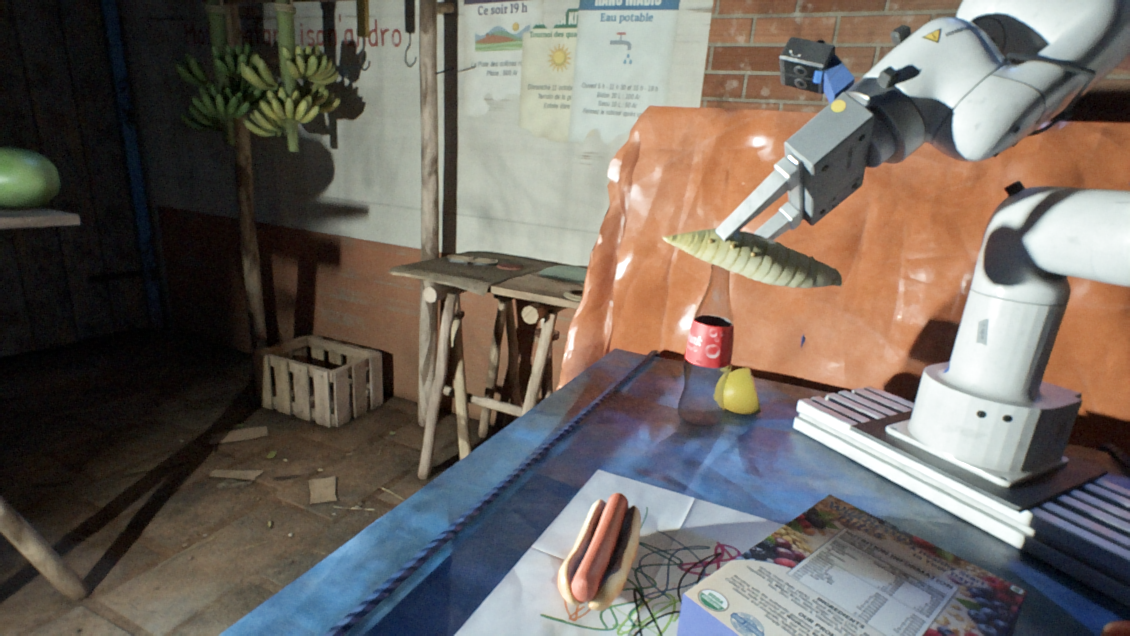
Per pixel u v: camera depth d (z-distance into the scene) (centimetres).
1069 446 77.6
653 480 61.2
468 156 220.7
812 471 65.7
